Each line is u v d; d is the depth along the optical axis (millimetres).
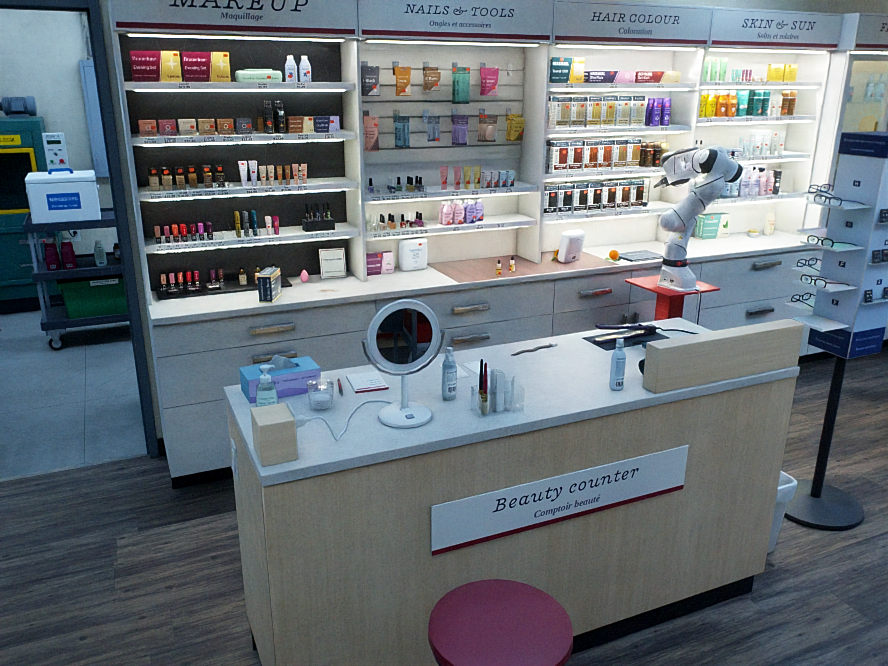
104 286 5279
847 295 2994
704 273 4375
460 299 3749
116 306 5363
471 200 3871
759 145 4558
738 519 2628
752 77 4414
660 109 4180
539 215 4013
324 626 2028
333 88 3385
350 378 2378
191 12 3005
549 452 2175
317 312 3456
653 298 4270
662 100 4224
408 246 3881
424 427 2066
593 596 2436
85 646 2538
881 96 4958
